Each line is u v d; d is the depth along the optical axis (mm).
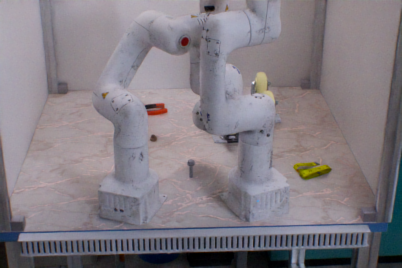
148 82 2346
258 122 1573
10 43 1766
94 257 2988
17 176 1816
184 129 2078
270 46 2310
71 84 2336
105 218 1649
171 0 2226
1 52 1668
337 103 2106
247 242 1606
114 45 2283
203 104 1533
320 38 2274
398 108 1513
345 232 1604
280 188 1629
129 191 1613
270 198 1629
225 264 2978
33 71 2061
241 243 1605
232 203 1676
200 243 1601
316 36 2270
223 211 1677
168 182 1799
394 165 1568
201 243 1600
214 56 1461
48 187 1776
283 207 1658
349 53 1955
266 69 2345
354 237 1613
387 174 1585
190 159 1805
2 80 1673
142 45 1649
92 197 1733
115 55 1645
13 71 1794
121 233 1599
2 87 1671
